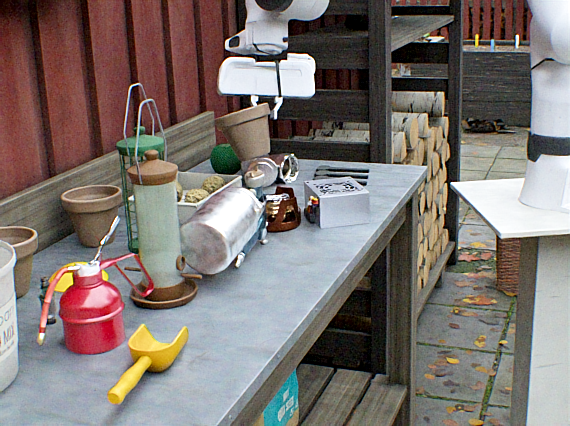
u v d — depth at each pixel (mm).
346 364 2605
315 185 1655
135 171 1212
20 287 1305
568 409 1720
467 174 5080
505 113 6373
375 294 2427
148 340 1118
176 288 1269
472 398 2556
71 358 1108
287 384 1877
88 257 1485
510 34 8685
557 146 1533
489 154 5545
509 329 3009
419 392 2604
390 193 1805
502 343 2904
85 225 1509
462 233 4039
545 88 1533
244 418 1119
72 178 1602
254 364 1075
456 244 3624
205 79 2175
